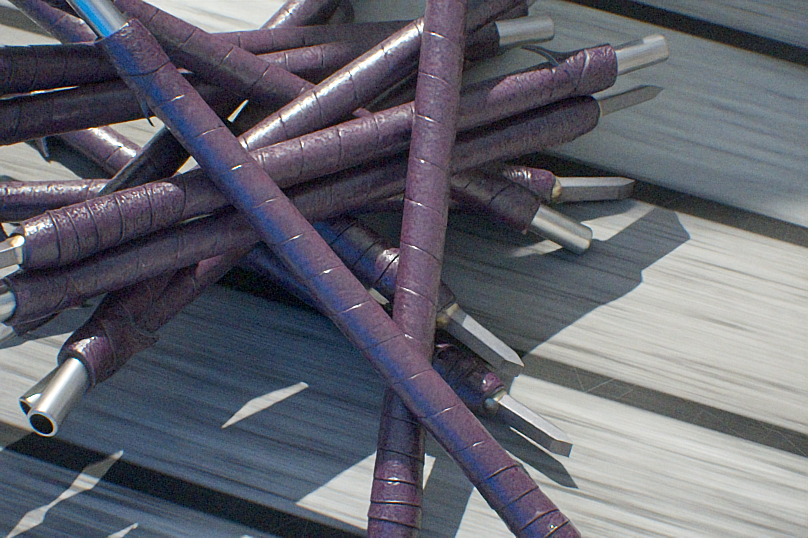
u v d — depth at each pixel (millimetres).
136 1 381
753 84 455
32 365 406
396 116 389
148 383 405
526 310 418
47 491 390
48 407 351
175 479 392
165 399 403
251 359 409
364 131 386
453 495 392
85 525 386
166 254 371
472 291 420
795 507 393
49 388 355
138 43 363
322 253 366
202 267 393
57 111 380
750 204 435
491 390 396
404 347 368
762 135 446
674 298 420
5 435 397
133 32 363
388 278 390
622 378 409
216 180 367
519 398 405
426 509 390
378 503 372
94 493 390
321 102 387
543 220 418
